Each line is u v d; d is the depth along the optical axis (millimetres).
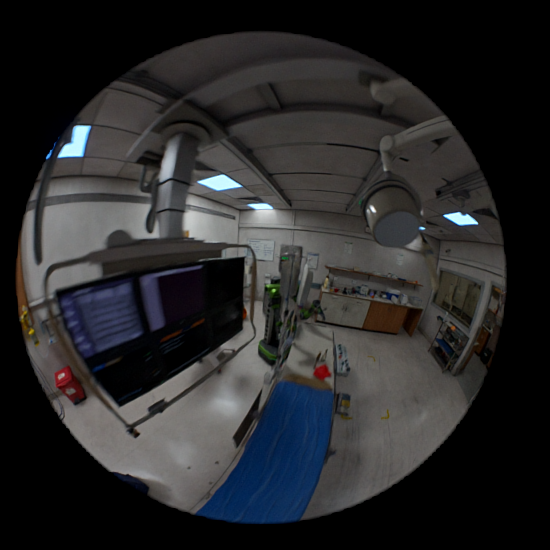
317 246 3596
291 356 1347
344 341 2663
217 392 1490
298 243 3781
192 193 2454
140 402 949
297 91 286
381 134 445
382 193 337
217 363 1837
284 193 2431
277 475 245
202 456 589
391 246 423
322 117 399
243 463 321
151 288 581
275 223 3907
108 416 463
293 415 658
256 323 3333
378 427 719
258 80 205
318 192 2103
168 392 1280
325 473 377
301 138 834
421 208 310
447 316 1428
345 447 638
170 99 251
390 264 2851
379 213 350
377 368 1750
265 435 517
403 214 286
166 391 1284
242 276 1244
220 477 381
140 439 470
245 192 2534
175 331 731
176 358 747
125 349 451
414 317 2429
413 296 2633
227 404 1334
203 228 3014
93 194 779
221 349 2146
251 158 1223
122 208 1290
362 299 2847
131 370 466
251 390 1594
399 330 2769
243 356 2250
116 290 421
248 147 1051
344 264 3401
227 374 1829
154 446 482
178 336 756
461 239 955
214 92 258
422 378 1076
